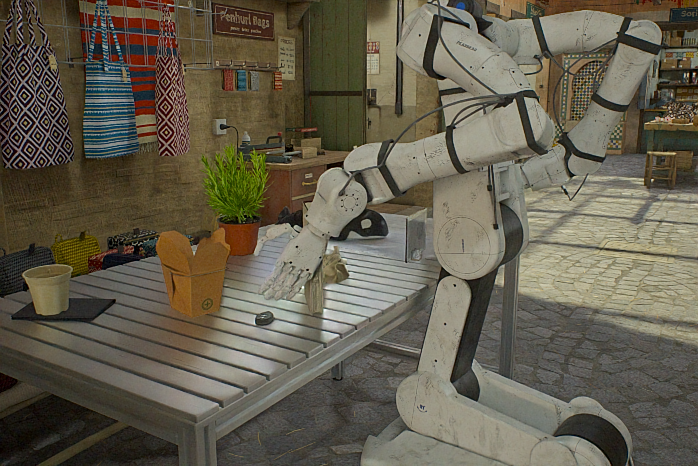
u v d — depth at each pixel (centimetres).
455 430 148.6
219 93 367.7
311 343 118.1
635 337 315.2
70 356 112.5
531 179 163.6
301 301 142.0
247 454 213.3
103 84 253.7
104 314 133.8
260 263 173.7
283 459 210.3
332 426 231.6
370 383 265.2
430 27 115.0
